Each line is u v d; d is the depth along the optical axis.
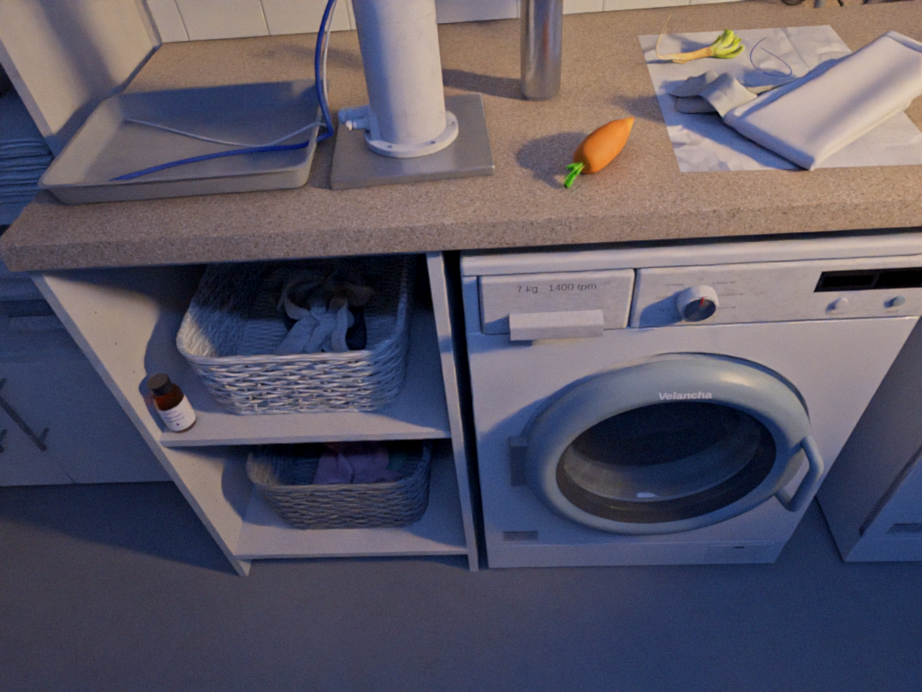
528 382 0.969
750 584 1.359
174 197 0.831
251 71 1.092
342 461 1.406
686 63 0.991
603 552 1.348
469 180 0.809
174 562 1.490
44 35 0.927
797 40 1.017
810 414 1.012
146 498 1.616
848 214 0.732
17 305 1.246
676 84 0.945
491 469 1.134
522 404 1.006
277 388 1.055
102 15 1.068
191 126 0.964
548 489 1.090
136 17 1.170
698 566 1.393
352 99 0.991
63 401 1.340
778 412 0.938
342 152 0.855
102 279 0.964
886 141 0.799
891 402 1.170
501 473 1.142
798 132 0.775
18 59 0.874
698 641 1.289
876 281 0.816
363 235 0.762
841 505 1.360
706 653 1.272
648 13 1.140
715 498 1.141
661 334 0.894
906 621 1.287
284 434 1.090
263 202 0.808
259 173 0.792
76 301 0.904
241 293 1.274
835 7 1.095
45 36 0.929
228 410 1.136
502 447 1.087
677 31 1.077
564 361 0.935
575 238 0.761
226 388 1.052
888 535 1.274
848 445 1.322
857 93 0.789
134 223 0.796
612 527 1.178
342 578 1.433
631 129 0.866
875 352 0.912
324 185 0.825
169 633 1.377
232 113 0.984
